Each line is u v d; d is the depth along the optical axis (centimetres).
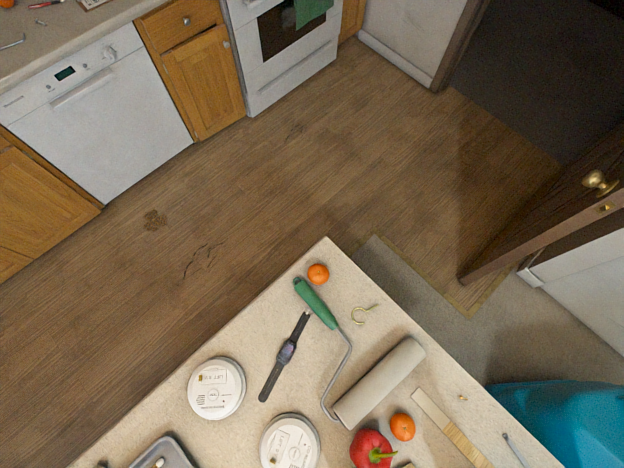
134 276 176.9
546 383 149.9
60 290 174.2
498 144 207.7
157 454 69.1
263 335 78.2
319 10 173.5
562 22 248.2
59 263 179.6
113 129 152.1
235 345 77.4
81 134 142.9
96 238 184.9
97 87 130.5
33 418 152.3
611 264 132.6
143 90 149.1
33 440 149.1
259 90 194.7
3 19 118.0
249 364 75.9
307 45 196.1
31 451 147.5
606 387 116.5
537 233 116.8
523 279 176.1
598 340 164.7
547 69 230.8
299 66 201.6
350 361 76.1
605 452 97.8
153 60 142.9
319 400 73.2
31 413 153.1
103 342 164.6
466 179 198.5
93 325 167.6
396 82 226.4
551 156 204.5
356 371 75.3
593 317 159.0
